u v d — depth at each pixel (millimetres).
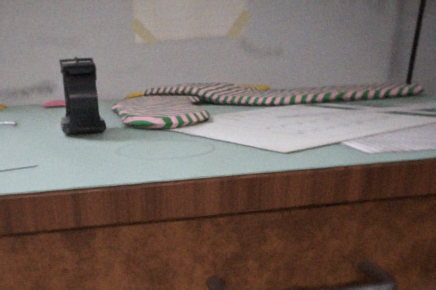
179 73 608
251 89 550
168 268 249
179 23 583
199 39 595
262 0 588
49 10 556
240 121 357
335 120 340
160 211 218
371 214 255
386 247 266
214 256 251
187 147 279
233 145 279
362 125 315
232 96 465
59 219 212
